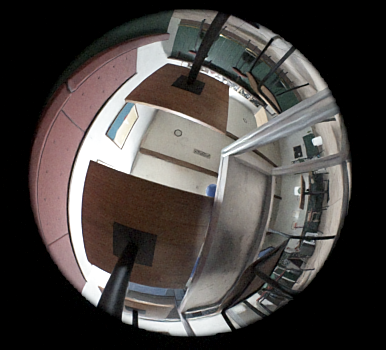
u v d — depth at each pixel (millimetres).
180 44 767
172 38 579
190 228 416
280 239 2916
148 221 371
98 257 235
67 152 328
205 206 450
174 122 2812
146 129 2391
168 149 2652
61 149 249
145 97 439
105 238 288
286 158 4158
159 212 391
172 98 485
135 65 569
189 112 499
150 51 584
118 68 393
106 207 322
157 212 389
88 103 359
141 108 1560
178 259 373
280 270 920
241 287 155
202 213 442
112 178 350
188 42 708
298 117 86
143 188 387
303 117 74
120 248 299
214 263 309
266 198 429
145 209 376
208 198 460
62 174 300
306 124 80
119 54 137
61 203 272
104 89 442
